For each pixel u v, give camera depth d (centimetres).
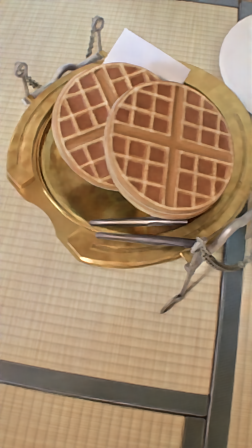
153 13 101.7
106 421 66.4
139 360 70.1
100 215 66.5
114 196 68.0
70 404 67.4
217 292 74.5
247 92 87.4
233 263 76.5
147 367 69.7
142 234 64.5
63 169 69.8
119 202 67.6
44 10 102.6
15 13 102.4
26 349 70.9
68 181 69.0
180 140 59.2
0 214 80.7
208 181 59.5
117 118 56.9
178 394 67.9
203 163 59.7
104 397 67.8
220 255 77.1
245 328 71.9
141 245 60.8
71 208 66.6
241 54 91.0
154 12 101.8
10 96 91.8
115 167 55.6
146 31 99.2
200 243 53.8
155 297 74.3
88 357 70.4
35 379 68.9
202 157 59.7
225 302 73.7
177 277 75.6
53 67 94.9
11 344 71.2
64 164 70.2
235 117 69.7
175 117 59.9
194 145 59.9
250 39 92.4
